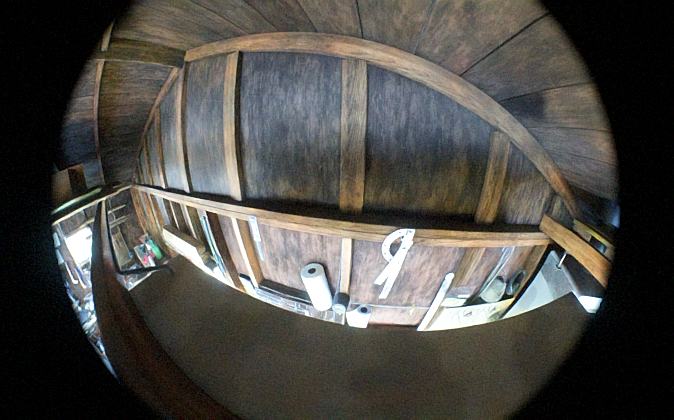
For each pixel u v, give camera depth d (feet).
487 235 1.532
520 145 1.173
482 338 0.446
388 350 0.552
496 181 1.440
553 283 0.740
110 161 2.386
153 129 2.909
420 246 2.121
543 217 1.245
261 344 0.556
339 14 0.935
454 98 1.345
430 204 1.898
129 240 4.682
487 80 0.925
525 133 1.088
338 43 1.375
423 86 1.449
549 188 1.185
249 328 0.631
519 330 0.350
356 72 1.478
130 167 4.073
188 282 0.809
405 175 1.865
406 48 1.194
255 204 2.382
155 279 0.695
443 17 0.537
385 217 2.035
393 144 1.781
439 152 1.666
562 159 0.741
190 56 1.734
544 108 0.548
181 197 2.807
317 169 2.106
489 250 1.845
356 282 2.624
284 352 0.538
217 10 0.728
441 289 2.208
